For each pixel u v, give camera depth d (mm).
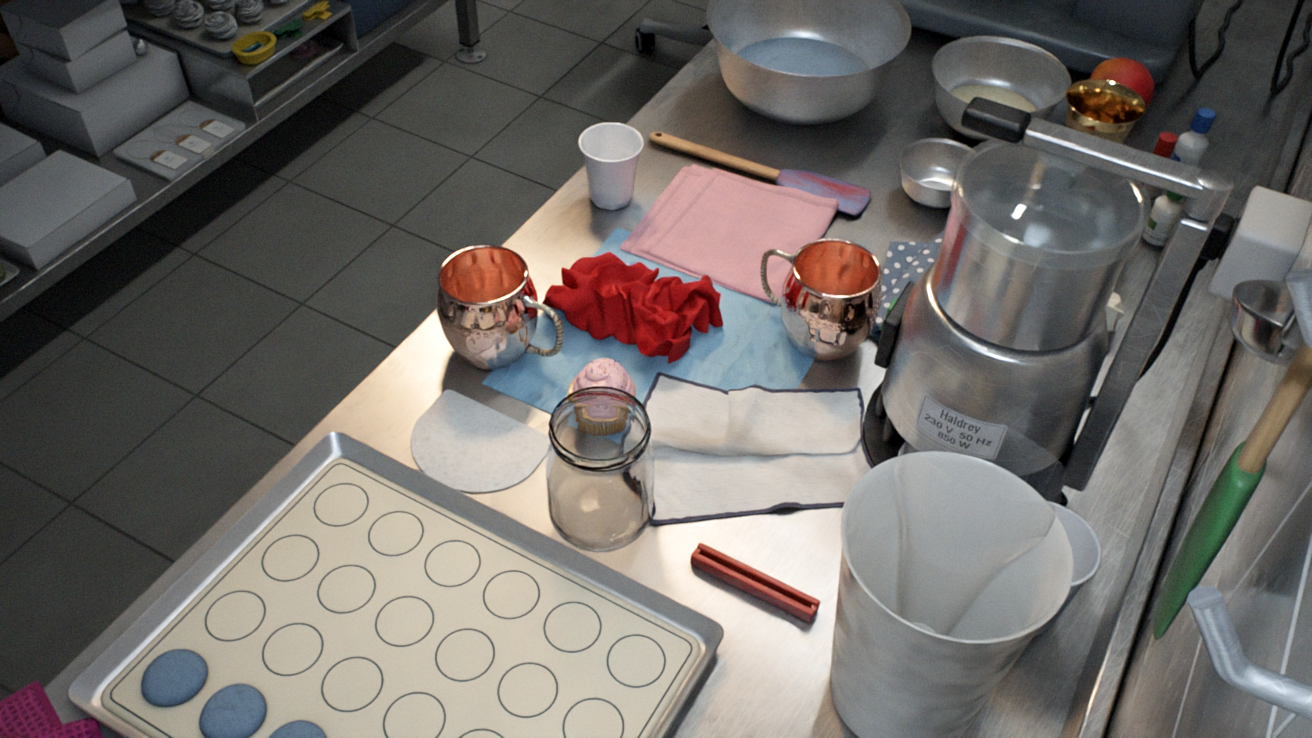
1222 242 949
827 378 1139
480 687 902
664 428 1084
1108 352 1175
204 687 896
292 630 931
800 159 1377
